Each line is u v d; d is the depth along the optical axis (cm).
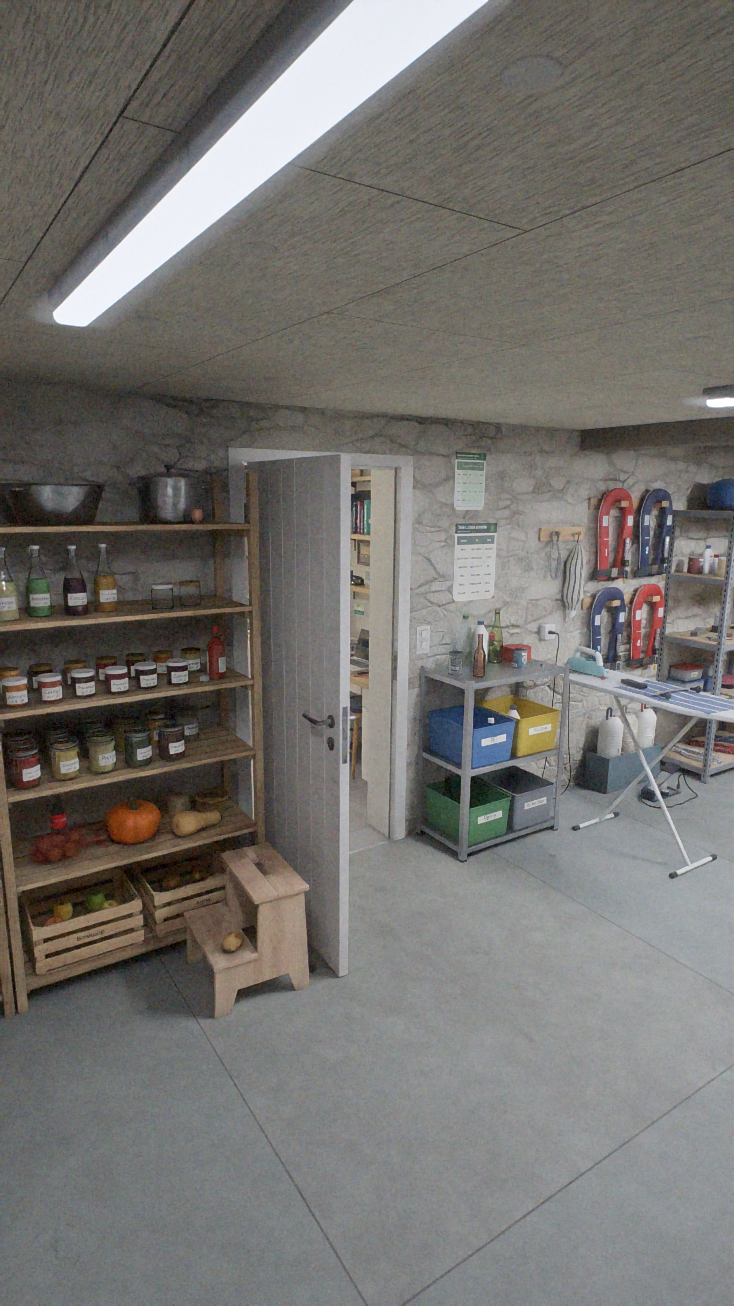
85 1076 237.7
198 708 325.2
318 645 272.3
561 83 69.7
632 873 369.7
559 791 411.5
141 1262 180.4
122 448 287.2
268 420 318.2
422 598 383.2
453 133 79.5
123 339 187.5
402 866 374.4
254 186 78.7
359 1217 192.1
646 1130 219.4
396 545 370.1
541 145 82.0
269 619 309.5
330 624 262.4
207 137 74.7
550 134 79.5
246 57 64.9
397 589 373.6
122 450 287.3
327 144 82.2
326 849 284.3
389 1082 236.5
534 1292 174.4
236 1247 184.2
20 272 131.2
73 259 123.6
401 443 358.2
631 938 315.1
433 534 379.4
